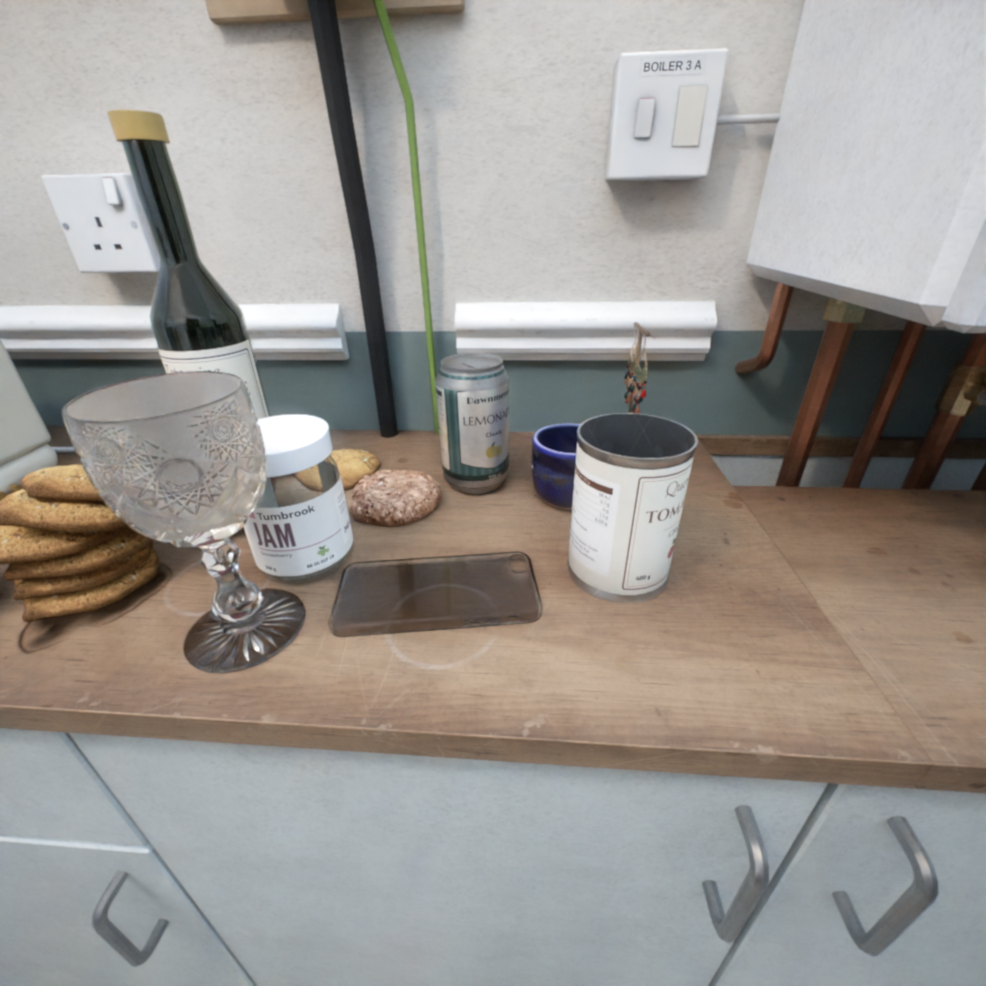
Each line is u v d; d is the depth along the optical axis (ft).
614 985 1.462
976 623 1.013
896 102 0.916
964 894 1.035
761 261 1.444
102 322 1.780
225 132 1.514
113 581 1.127
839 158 1.084
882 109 0.953
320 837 1.134
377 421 1.971
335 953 1.512
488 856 1.116
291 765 0.987
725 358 1.739
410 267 1.669
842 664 0.929
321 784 1.015
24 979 1.934
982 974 1.225
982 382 1.438
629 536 0.997
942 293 0.825
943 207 0.805
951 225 0.790
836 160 1.095
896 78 0.917
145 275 1.752
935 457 1.576
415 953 1.458
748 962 1.300
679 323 1.623
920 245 0.851
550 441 1.489
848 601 1.077
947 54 0.804
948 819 0.903
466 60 1.382
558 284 1.659
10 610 1.102
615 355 1.734
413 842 1.110
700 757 0.799
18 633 1.040
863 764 0.775
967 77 0.766
